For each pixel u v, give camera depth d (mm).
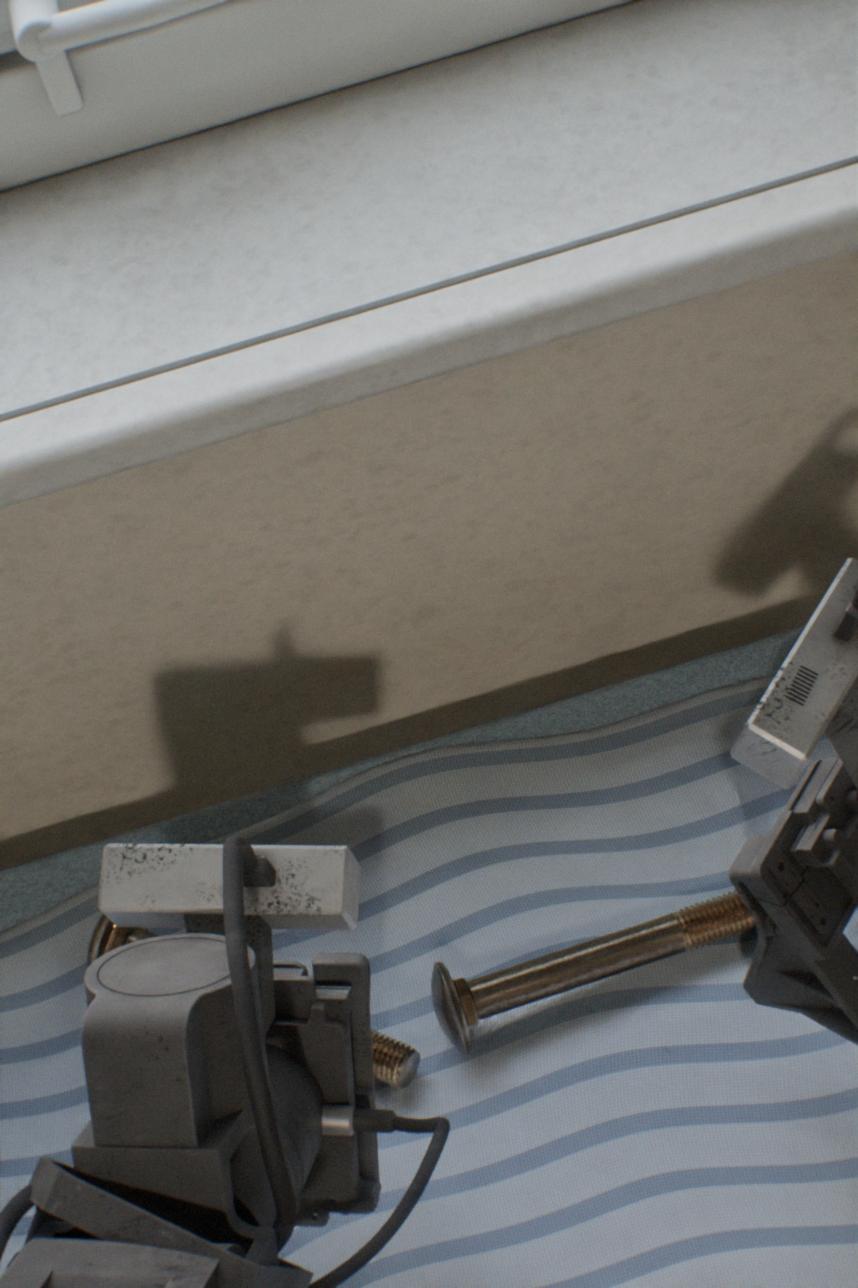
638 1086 1061
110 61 1142
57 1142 1097
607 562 1233
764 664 1196
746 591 1272
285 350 1072
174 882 891
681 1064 1064
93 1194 800
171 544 1158
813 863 937
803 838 938
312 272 1102
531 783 1175
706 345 1144
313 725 1271
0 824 1272
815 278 1130
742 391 1170
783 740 891
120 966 836
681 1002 1083
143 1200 809
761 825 1135
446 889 1145
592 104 1141
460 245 1095
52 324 1112
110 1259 776
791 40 1144
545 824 1158
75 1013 1139
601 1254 1014
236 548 1169
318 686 1251
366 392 1071
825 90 1116
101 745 1246
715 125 1115
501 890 1139
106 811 1283
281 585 1194
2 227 1164
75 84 1132
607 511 1208
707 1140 1038
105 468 1069
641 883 1127
